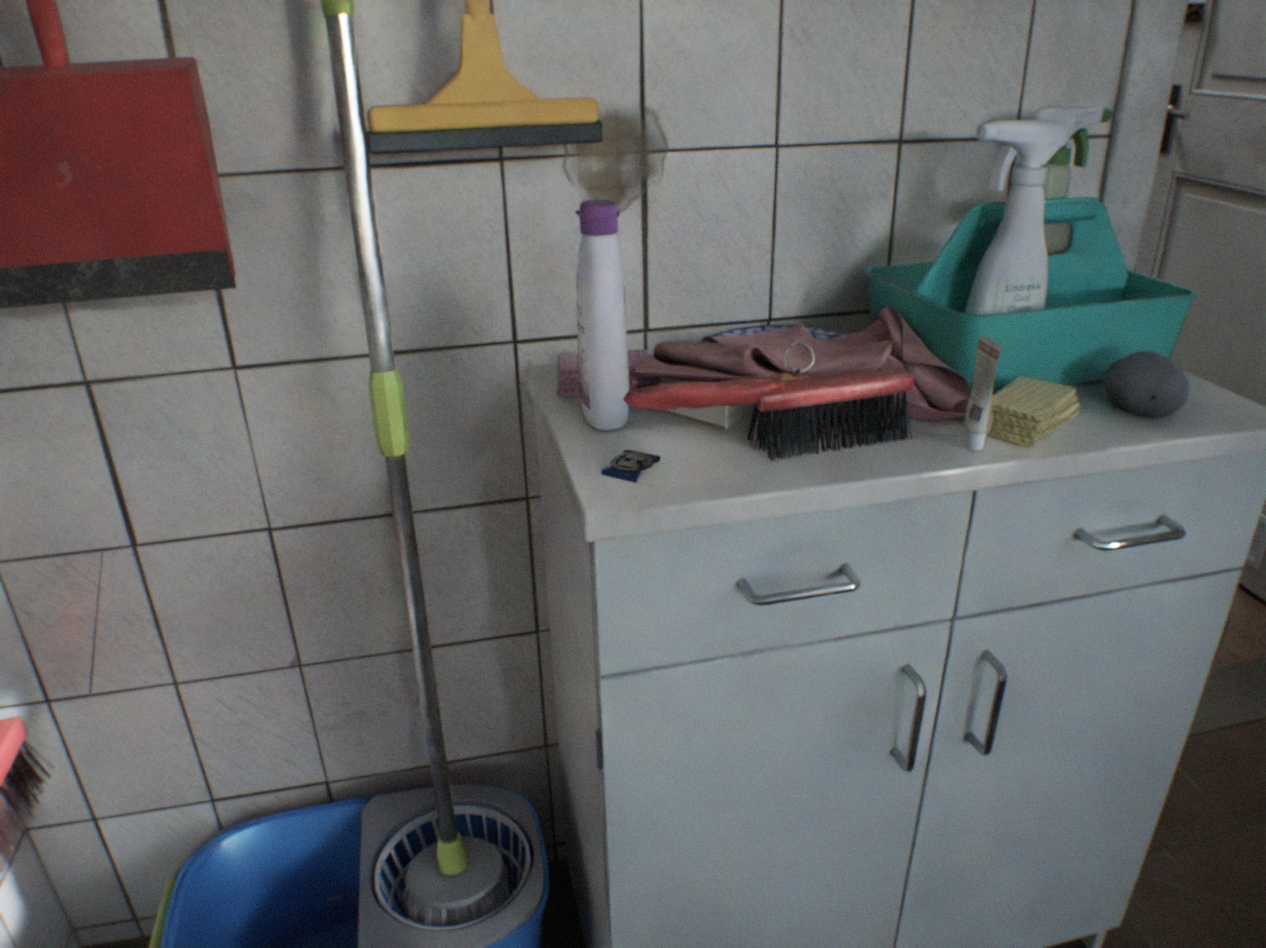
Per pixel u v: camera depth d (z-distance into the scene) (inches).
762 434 33.00
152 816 48.42
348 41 32.95
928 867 41.77
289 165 36.48
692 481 31.21
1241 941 50.17
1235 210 79.19
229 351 39.11
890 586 33.84
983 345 31.91
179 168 33.35
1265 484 36.26
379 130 34.52
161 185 33.54
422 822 47.75
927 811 39.98
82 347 37.57
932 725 37.64
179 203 34.07
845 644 34.56
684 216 41.15
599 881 40.08
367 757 49.94
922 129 41.94
